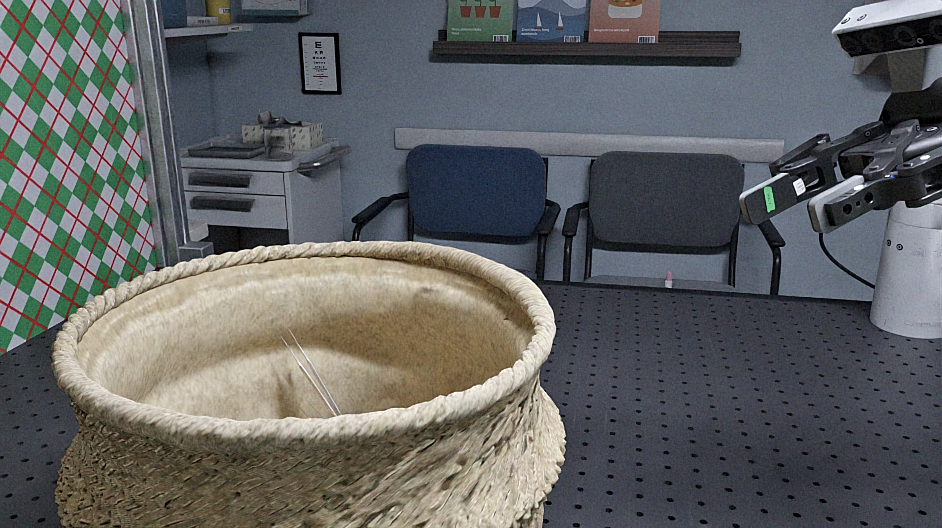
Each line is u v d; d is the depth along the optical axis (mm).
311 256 638
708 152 2423
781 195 525
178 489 392
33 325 1001
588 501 674
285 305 631
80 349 470
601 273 2628
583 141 2488
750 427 791
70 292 1064
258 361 646
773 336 1003
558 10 2351
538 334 472
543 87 2475
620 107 2447
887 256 1006
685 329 1023
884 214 2391
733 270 2424
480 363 620
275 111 2680
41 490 692
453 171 2496
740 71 2345
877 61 2258
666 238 2458
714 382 883
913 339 995
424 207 2576
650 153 2364
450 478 414
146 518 402
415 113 2584
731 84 2362
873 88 2289
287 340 652
